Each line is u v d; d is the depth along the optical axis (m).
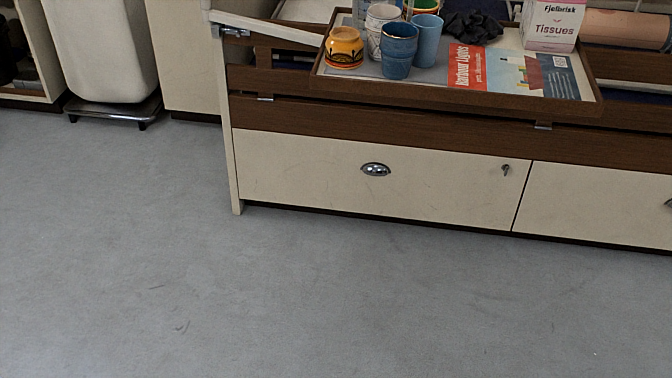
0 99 2.668
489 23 1.448
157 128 2.601
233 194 2.116
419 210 2.030
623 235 1.963
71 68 2.510
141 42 2.501
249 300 1.874
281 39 1.690
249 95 1.848
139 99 2.546
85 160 2.411
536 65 1.323
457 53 1.353
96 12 2.277
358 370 1.688
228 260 2.004
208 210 2.196
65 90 2.675
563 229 1.986
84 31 2.322
